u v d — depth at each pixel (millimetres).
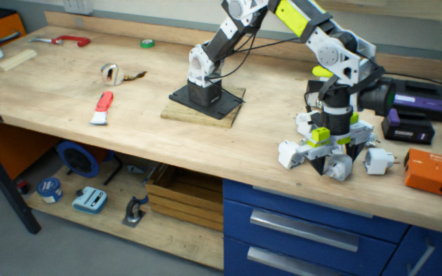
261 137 880
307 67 1221
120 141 865
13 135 1714
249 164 794
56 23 1564
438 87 977
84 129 907
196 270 1513
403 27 1096
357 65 568
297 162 782
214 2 1261
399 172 772
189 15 1330
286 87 1099
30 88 1090
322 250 952
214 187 1651
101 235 1664
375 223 814
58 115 962
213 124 915
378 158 738
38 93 1064
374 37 1146
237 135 887
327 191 724
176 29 1367
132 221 1487
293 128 913
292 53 1261
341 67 591
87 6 1433
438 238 775
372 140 836
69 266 1528
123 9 1416
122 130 904
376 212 711
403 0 1020
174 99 992
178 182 1679
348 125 674
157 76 1161
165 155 832
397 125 842
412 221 692
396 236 817
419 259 788
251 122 936
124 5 1402
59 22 1554
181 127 916
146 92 1071
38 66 1224
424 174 709
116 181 1700
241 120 944
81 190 1548
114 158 1844
